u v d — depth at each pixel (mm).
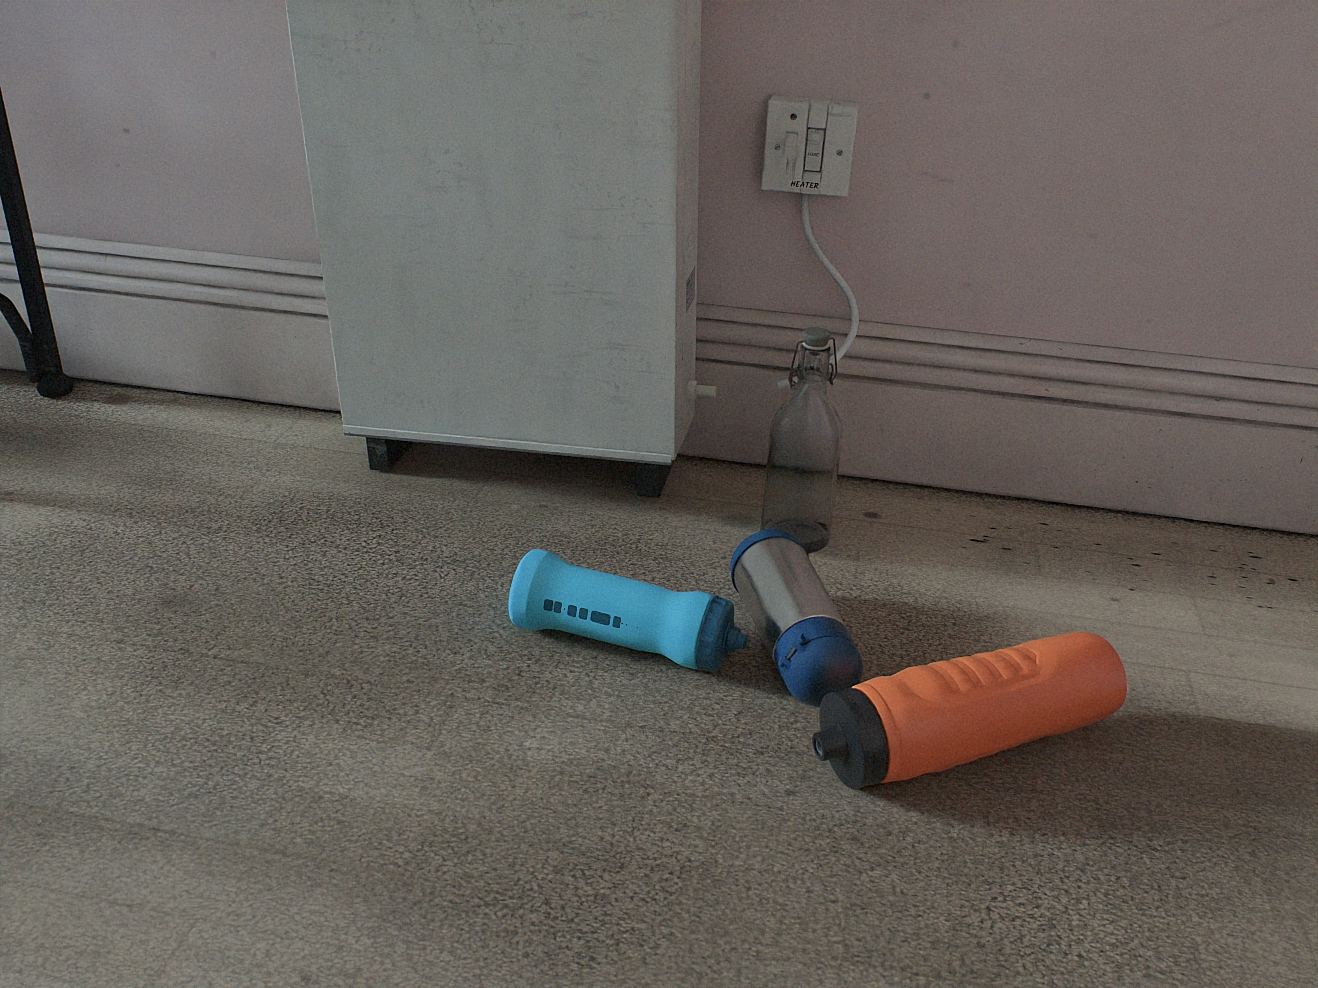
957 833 896
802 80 1199
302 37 1118
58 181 1420
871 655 1084
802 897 837
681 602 1032
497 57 1091
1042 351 1269
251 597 1127
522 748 959
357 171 1170
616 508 1297
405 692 1014
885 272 1274
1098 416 1279
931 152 1207
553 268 1177
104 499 1273
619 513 1288
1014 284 1253
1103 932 820
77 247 1445
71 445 1376
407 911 813
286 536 1223
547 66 1086
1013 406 1293
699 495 1329
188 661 1040
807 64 1191
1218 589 1201
